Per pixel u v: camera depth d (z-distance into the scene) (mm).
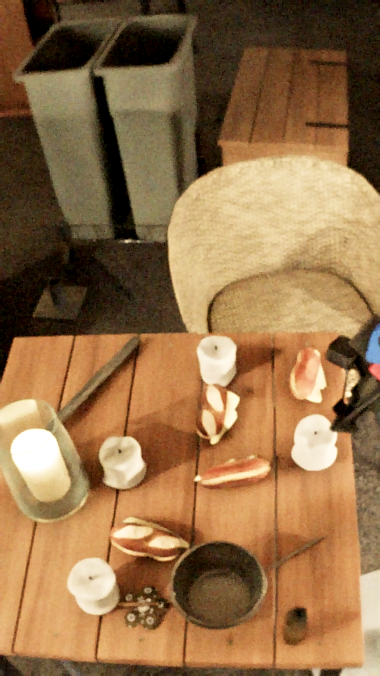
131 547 1127
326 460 1197
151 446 1288
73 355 1450
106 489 1242
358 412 1033
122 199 2652
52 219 3004
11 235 2970
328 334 1405
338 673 1109
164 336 1454
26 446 1159
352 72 3642
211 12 4438
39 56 2251
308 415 1288
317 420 1189
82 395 1347
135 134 2231
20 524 1217
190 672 1743
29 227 2989
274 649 1056
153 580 1125
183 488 1225
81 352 1453
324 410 1290
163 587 1115
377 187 2904
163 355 1421
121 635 1072
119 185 2612
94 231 2642
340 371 1343
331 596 1068
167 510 1202
